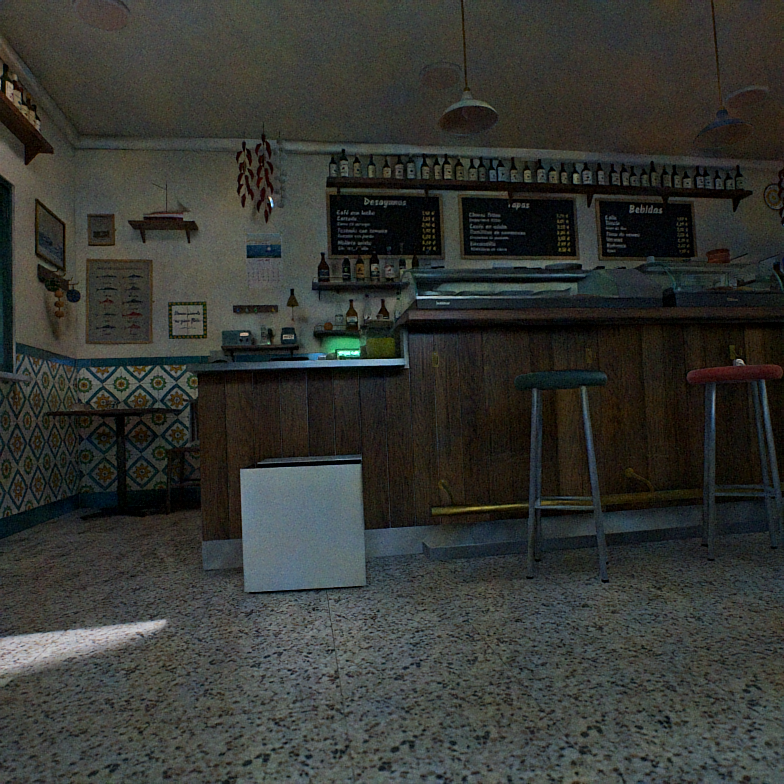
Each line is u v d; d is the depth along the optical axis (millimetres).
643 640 1515
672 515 2809
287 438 2536
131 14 3253
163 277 4691
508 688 1286
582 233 5299
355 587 2108
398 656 1486
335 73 3927
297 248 4876
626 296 2744
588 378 2082
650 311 2689
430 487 2627
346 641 1602
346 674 1392
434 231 5064
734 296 2839
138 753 1078
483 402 2685
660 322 2863
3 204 3514
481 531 2652
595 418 2771
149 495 4598
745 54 3856
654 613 1711
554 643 1525
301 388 2555
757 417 2395
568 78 4092
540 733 1097
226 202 4798
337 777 986
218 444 2487
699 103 4485
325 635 1652
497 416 2692
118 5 3133
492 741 1077
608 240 5327
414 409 2632
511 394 2708
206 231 4762
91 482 4533
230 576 2335
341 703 1249
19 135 3613
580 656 1436
